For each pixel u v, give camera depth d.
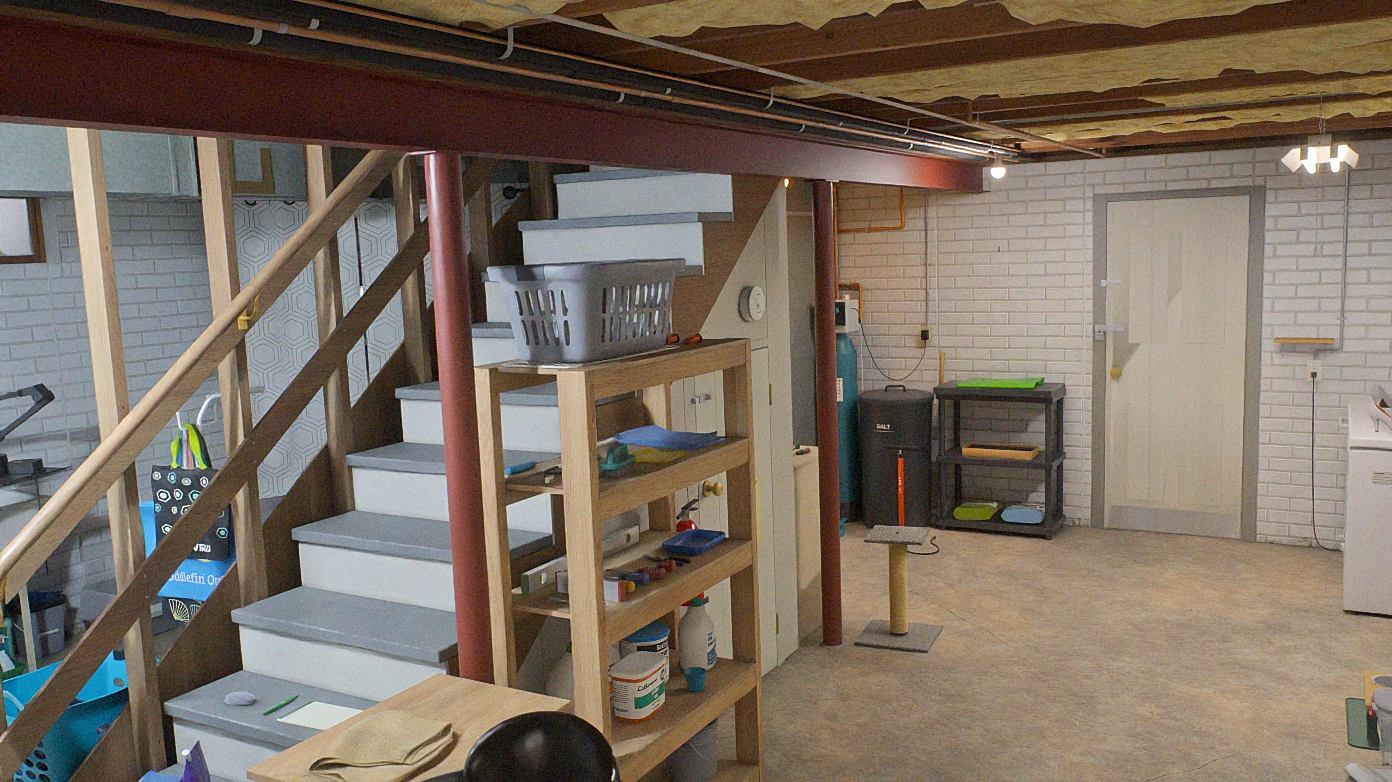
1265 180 6.232
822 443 4.962
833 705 4.455
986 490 7.253
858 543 6.803
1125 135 5.861
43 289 5.480
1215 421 6.515
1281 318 6.279
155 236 5.988
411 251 4.019
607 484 2.976
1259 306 6.325
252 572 3.513
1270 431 6.387
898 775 3.856
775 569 4.820
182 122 2.170
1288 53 3.023
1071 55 2.995
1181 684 4.529
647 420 3.793
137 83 2.087
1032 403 7.031
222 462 6.394
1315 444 6.282
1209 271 6.425
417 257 4.046
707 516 4.279
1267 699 4.356
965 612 5.490
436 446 3.904
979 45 2.995
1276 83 3.724
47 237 5.585
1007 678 4.658
